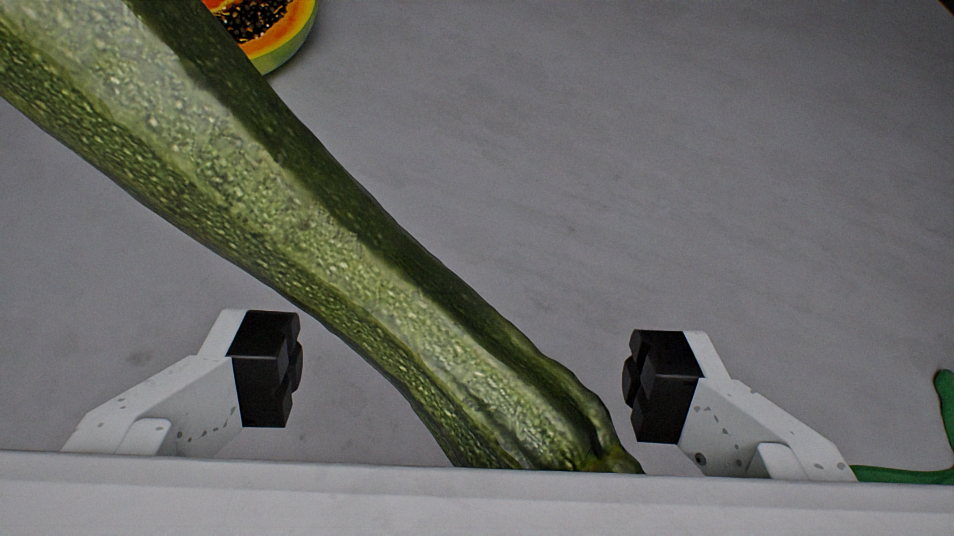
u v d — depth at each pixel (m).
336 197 0.119
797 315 0.510
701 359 0.125
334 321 0.125
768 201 0.566
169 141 0.106
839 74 0.662
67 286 0.455
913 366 0.498
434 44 0.618
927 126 0.638
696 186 0.565
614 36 0.653
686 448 0.127
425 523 0.079
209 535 0.075
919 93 0.661
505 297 0.489
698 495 0.085
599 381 0.463
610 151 0.575
